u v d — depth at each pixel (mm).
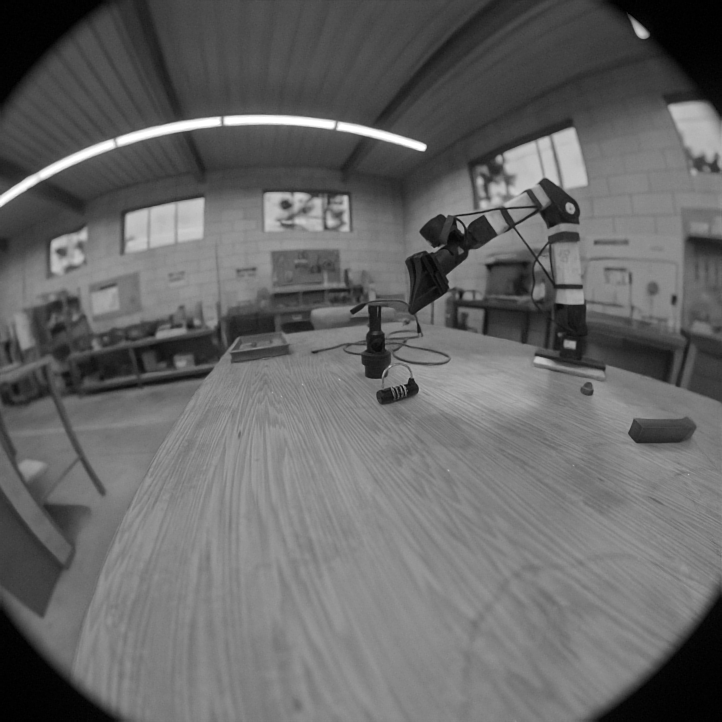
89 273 2110
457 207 2760
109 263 2260
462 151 2309
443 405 331
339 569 113
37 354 1611
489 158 2066
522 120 1356
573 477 147
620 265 1071
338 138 2406
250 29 530
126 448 1207
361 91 1494
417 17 519
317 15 520
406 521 149
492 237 411
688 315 568
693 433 97
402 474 202
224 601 79
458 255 448
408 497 173
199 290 3059
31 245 1242
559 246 378
